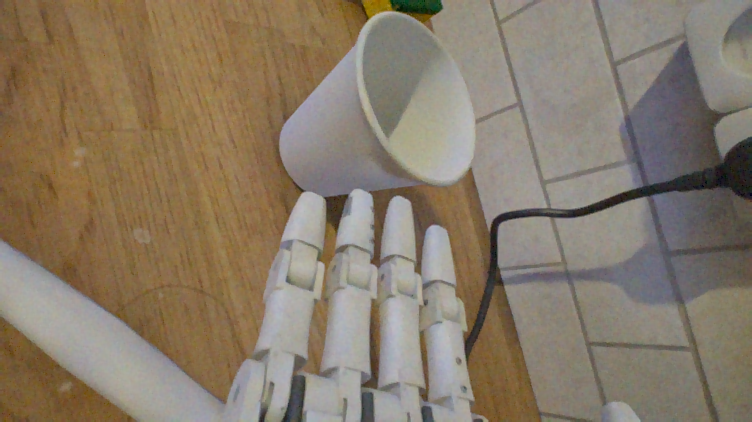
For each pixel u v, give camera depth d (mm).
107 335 136
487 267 379
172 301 182
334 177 210
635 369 323
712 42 221
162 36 204
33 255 152
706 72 225
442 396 121
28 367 145
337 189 225
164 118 196
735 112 221
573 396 363
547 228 352
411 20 196
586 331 345
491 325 363
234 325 199
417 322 131
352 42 307
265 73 244
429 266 156
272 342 99
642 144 293
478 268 368
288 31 264
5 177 151
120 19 191
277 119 243
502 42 351
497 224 315
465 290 346
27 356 145
